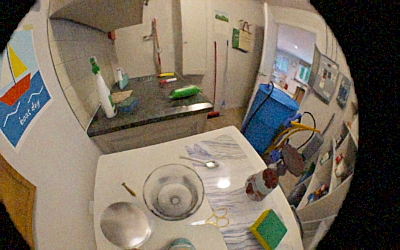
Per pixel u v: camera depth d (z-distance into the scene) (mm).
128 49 974
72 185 203
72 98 278
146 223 120
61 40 141
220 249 117
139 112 431
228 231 149
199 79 1493
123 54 996
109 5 176
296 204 380
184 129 534
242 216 170
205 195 236
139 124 419
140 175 289
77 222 140
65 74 221
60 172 172
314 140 548
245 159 297
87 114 386
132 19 431
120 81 659
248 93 1929
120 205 138
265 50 742
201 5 629
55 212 88
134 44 954
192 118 495
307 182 423
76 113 303
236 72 1526
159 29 898
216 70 1359
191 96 517
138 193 247
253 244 96
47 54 107
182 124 498
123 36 843
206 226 173
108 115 402
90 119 408
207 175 276
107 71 669
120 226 104
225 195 224
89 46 358
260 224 118
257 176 201
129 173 293
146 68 1204
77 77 302
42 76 115
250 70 1539
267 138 758
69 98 259
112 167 306
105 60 619
